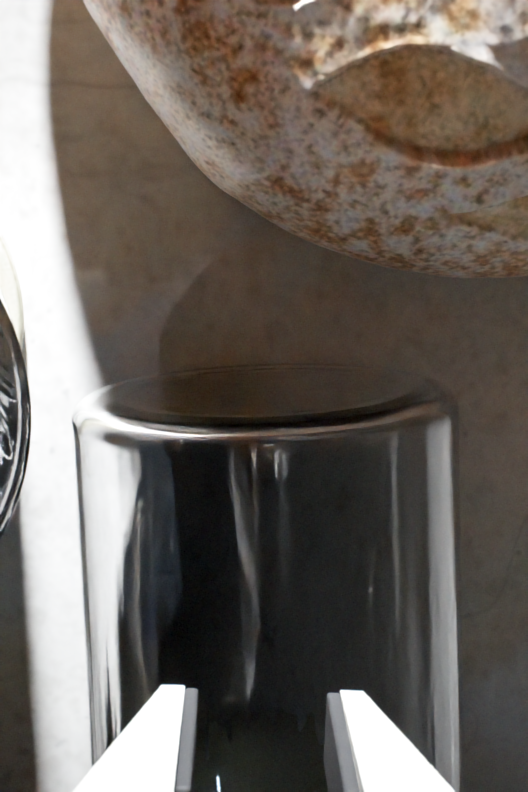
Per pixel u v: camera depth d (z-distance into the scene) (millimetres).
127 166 366
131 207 369
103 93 361
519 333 405
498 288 400
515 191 315
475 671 424
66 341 372
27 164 360
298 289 385
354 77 296
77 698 393
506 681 428
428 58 293
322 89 298
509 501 415
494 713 429
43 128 359
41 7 353
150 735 174
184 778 165
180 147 369
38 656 388
